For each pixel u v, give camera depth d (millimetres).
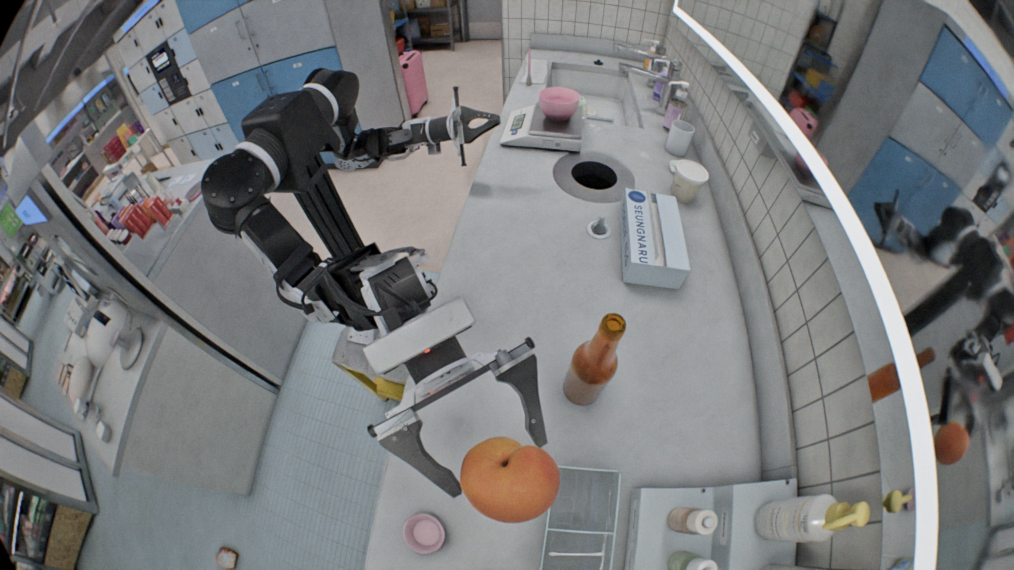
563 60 1259
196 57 1363
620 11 1132
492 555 384
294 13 1197
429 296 317
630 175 806
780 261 499
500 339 567
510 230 699
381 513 408
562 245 678
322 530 1042
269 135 406
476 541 395
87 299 671
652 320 587
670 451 463
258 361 1217
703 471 442
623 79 1251
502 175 797
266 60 1426
